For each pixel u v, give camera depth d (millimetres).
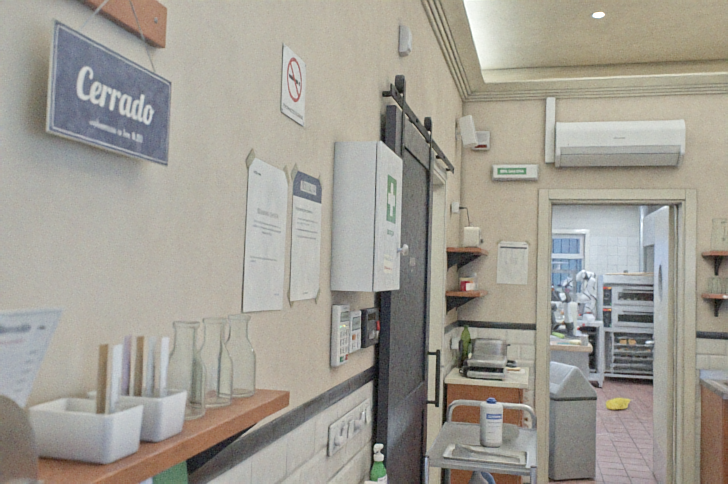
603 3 3665
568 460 5138
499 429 2651
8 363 573
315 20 1669
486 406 2657
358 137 2089
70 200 803
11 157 712
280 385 1480
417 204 2856
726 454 3881
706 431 4261
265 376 1397
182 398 815
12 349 570
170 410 790
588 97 4719
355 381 2073
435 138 3666
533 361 4720
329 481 1862
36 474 619
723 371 4403
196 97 1095
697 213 4516
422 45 3207
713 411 4104
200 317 1120
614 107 4680
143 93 879
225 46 1193
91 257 843
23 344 580
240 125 1258
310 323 1672
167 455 754
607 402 8017
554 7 3739
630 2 3641
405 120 2514
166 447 755
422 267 3011
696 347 4472
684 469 4436
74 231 811
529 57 4601
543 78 4807
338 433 1893
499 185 4841
